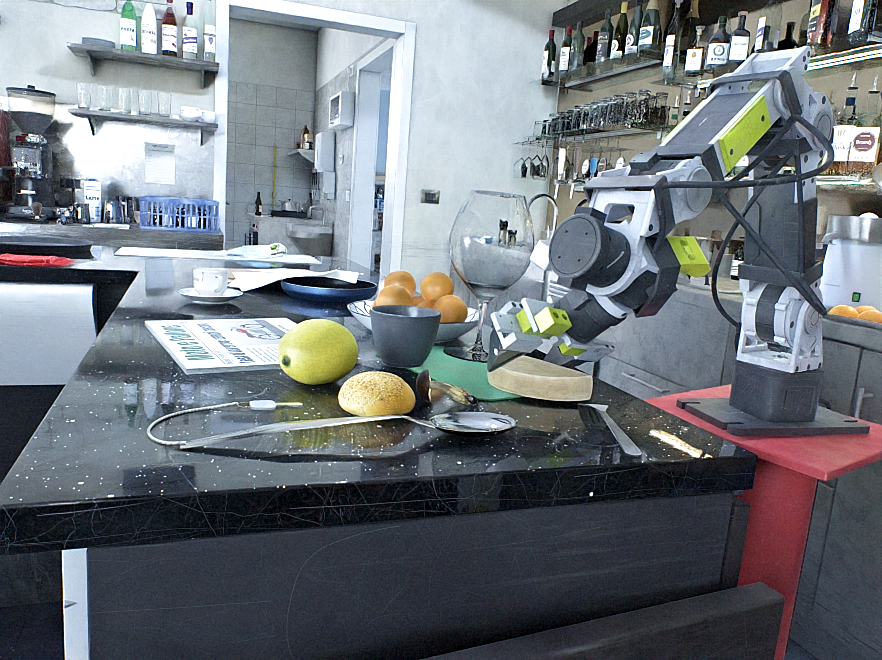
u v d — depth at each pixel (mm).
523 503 557
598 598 605
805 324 837
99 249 2015
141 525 458
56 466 491
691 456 615
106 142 3559
